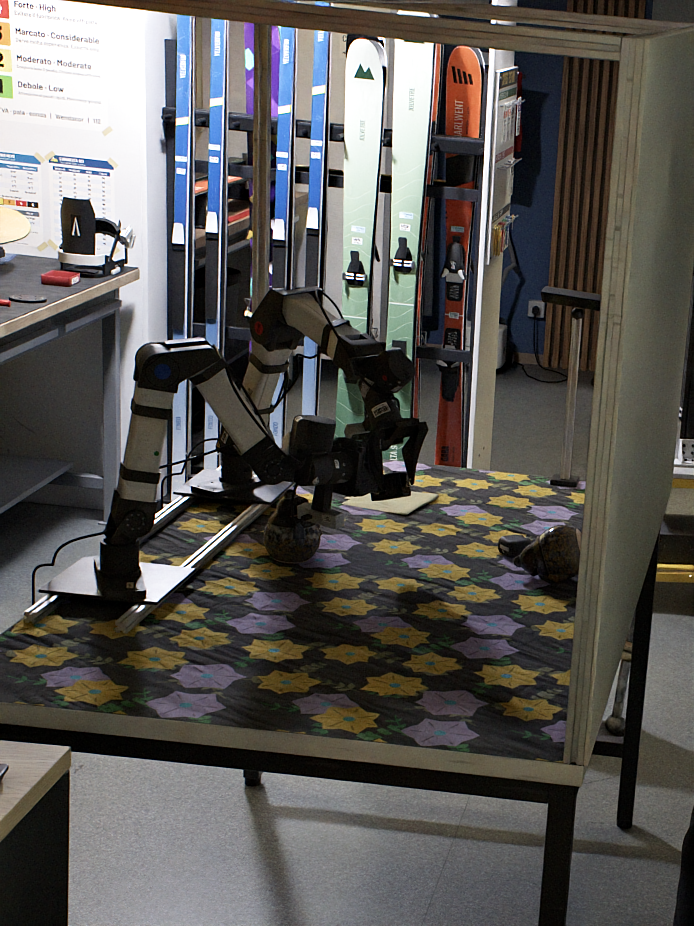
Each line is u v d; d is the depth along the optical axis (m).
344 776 2.690
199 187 7.089
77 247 5.855
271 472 3.176
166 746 2.702
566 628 3.201
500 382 9.179
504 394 8.919
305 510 3.292
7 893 2.304
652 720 5.048
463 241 6.440
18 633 2.964
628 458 2.759
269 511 3.733
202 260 6.936
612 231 2.408
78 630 2.998
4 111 6.114
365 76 6.137
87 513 6.457
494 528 3.754
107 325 6.153
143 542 3.468
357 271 6.279
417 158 6.191
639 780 4.655
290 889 3.965
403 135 6.177
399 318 6.321
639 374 2.792
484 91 6.181
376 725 2.718
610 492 2.513
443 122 9.362
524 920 3.914
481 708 2.815
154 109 6.167
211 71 6.149
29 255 6.191
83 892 3.891
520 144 8.970
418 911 3.915
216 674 2.861
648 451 3.205
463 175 6.370
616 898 4.041
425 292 9.423
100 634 2.988
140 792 4.364
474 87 6.269
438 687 2.884
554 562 3.399
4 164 6.165
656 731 4.975
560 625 3.213
